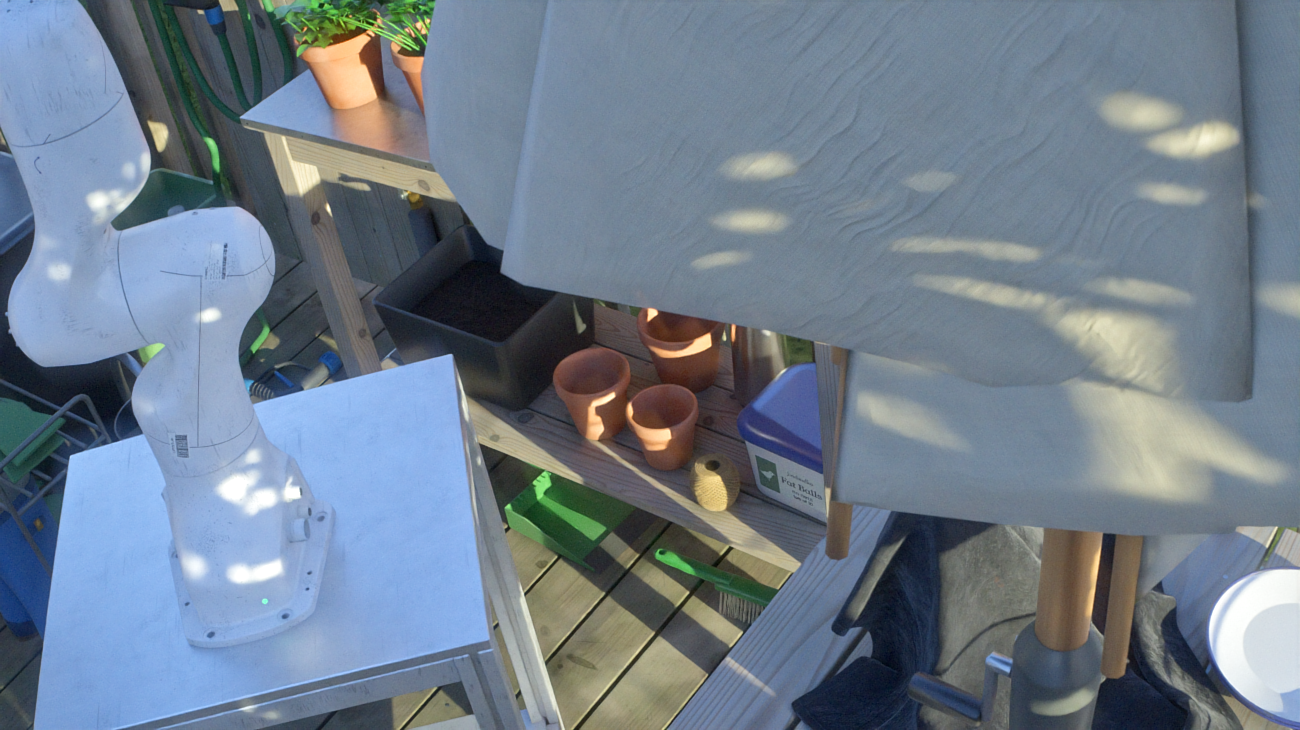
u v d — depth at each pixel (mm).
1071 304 598
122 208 1136
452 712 2367
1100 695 1340
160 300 1201
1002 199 566
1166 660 1353
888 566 1308
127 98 1096
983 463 705
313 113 1976
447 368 1634
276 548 1399
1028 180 553
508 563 1881
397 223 2732
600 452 2284
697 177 627
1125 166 529
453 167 760
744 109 583
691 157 618
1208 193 525
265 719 1410
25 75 1007
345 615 1423
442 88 742
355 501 1519
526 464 2696
